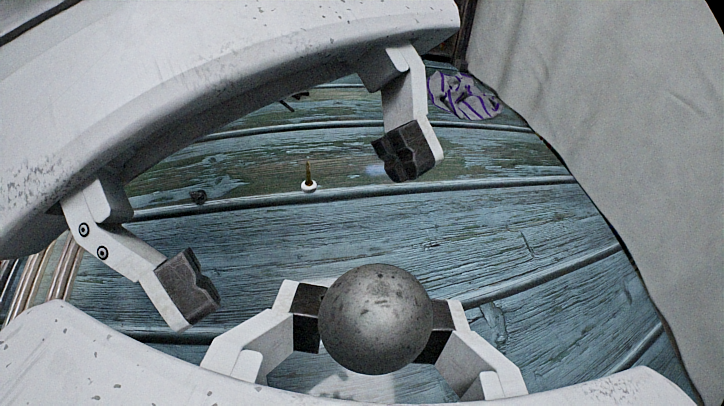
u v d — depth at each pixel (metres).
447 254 0.375
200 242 0.361
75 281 0.285
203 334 0.279
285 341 0.077
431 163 0.092
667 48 0.210
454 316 0.082
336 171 0.470
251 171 0.460
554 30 0.480
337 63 0.100
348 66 0.102
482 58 0.817
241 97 0.085
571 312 0.312
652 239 0.329
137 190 0.418
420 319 0.066
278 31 0.060
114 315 0.269
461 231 0.403
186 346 0.265
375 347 0.062
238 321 0.295
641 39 0.253
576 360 0.262
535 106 0.638
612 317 0.299
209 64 0.053
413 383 0.262
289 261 0.354
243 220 0.391
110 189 0.054
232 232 0.376
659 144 0.288
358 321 0.064
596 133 0.442
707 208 0.202
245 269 0.341
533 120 0.656
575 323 0.300
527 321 0.308
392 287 0.068
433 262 0.366
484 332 0.301
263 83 0.087
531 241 0.398
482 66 0.831
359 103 0.637
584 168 0.498
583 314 0.308
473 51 0.858
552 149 0.892
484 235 0.400
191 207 0.401
